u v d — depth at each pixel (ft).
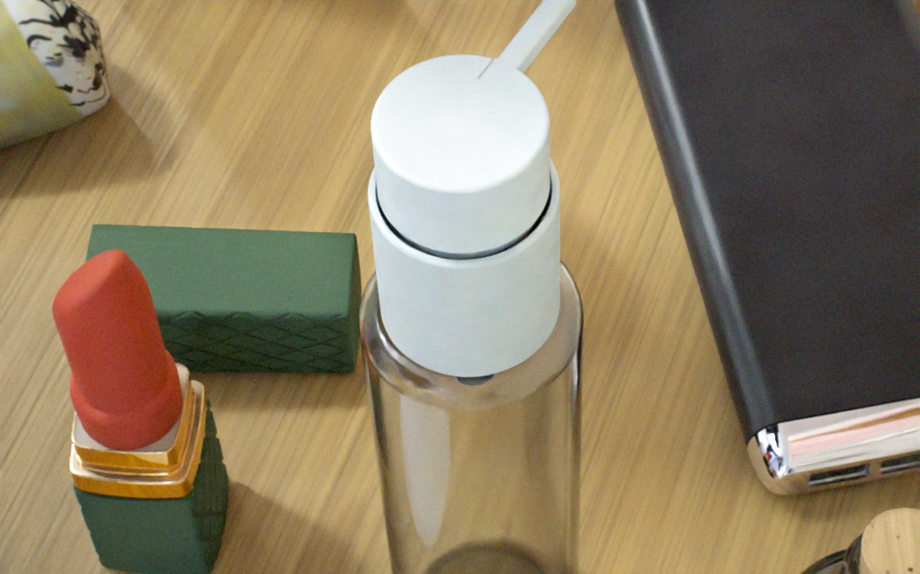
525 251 1.112
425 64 1.109
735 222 1.651
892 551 1.171
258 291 1.583
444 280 1.115
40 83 1.697
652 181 1.738
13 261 1.708
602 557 1.546
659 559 1.544
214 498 1.521
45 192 1.747
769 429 1.548
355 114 1.785
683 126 1.707
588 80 1.800
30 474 1.596
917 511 1.185
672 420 1.610
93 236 1.612
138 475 1.445
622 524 1.561
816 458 1.537
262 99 1.797
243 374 1.643
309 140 1.771
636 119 1.775
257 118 1.786
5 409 1.629
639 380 1.631
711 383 1.628
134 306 1.329
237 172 1.754
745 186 1.670
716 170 1.680
